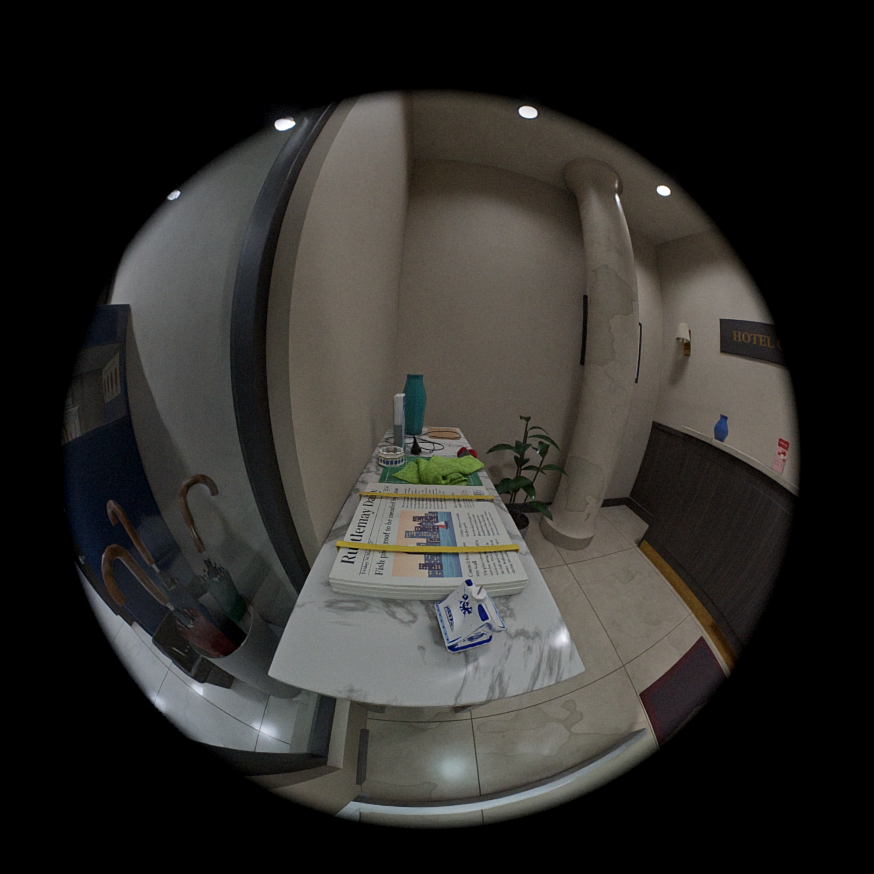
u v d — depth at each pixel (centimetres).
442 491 51.2
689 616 50.2
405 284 113.7
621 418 100.9
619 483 176.6
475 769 21.9
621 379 93.1
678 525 87.1
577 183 48.4
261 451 25.6
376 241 49.4
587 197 51.3
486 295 117.3
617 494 181.9
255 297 17.7
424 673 17.7
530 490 114.0
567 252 98.9
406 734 37.4
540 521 163.5
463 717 44.7
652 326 115.0
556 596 99.1
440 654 20.2
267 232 13.7
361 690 14.8
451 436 107.0
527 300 117.7
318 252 22.7
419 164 66.6
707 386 79.2
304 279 22.1
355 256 37.5
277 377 24.8
